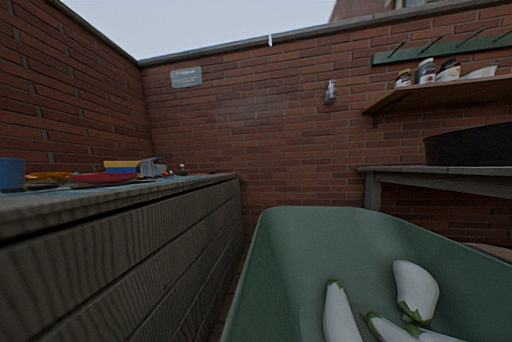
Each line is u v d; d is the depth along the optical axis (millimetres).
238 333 149
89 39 588
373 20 585
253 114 743
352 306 291
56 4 492
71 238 135
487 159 294
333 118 687
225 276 510
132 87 759
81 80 558
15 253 106
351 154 696
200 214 364
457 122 610
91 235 150
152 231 223
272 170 773
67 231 134
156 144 867
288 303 288
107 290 164
